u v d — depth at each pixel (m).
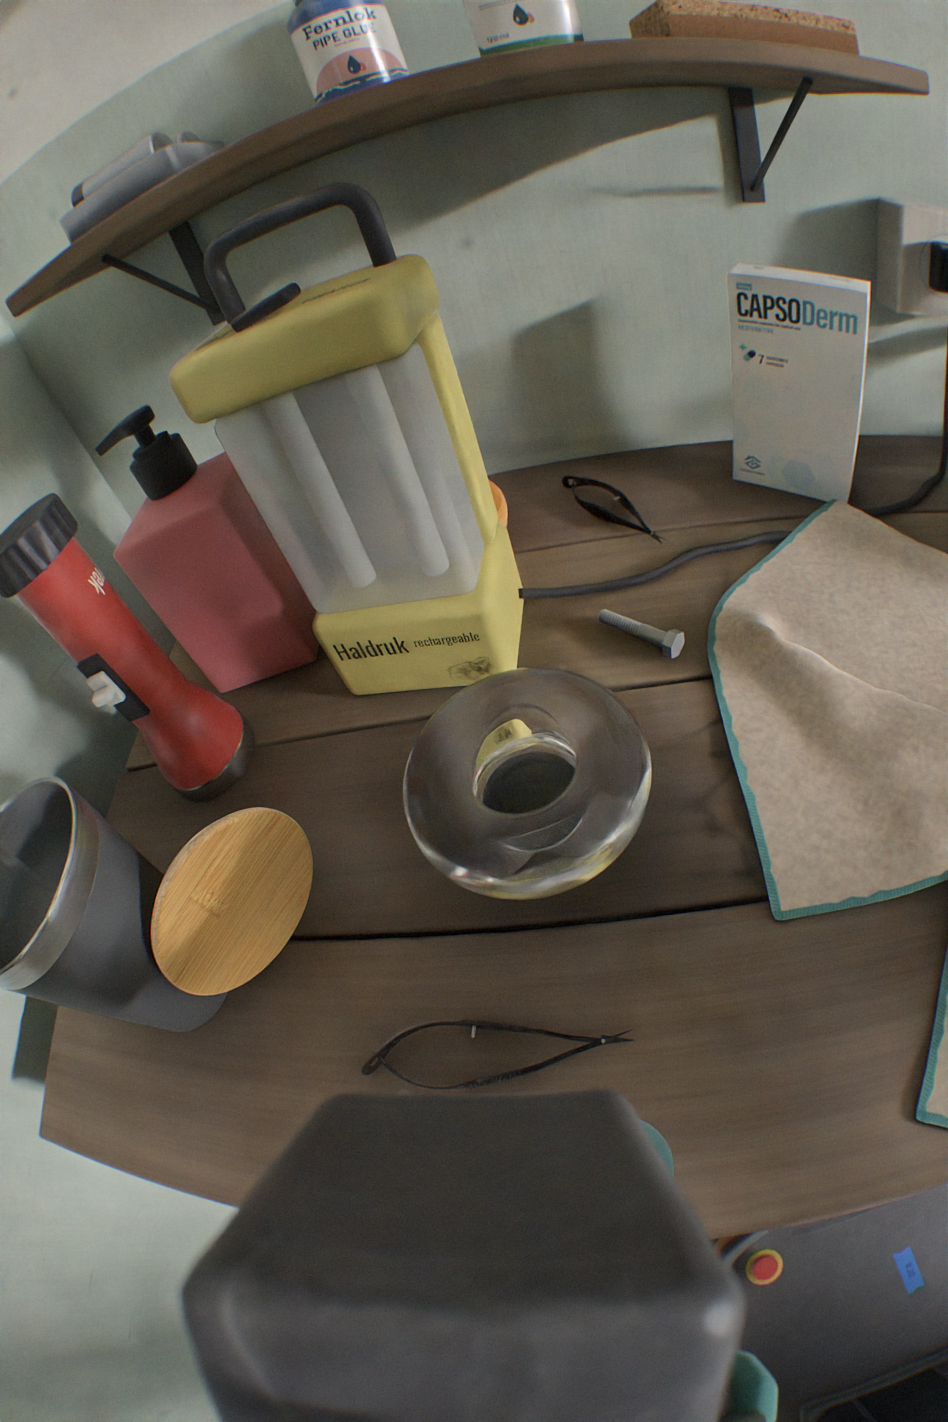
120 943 0.186
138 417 0.241
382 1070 0.221
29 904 0.208
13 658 0.332
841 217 0.241
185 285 0.297
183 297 0.276
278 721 0.345
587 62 0.128
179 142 0.172
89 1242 0.279
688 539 0.347
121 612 0.246
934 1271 0.420
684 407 0.391
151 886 0.211
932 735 0.219
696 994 0.209
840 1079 0.175
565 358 0.365
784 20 0.100
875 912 0.204
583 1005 0.218
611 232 0.283
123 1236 0.312
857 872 0.213
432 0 0.144
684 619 0.311
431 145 0.234
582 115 0.214
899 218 0.210
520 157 0.242
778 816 0.236
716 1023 0.201
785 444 0.326
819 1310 0.449
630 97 0.200
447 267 0.309
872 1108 0.165
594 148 0.234
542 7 0.121
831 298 0.228
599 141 0.229
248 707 0.360
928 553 0.288
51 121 0.156
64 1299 0.232
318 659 0.367
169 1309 0.319
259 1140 0.212
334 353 0.170
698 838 0.243
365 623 0.285
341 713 0.335
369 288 0.152
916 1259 0.441
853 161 0.203
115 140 0.188
